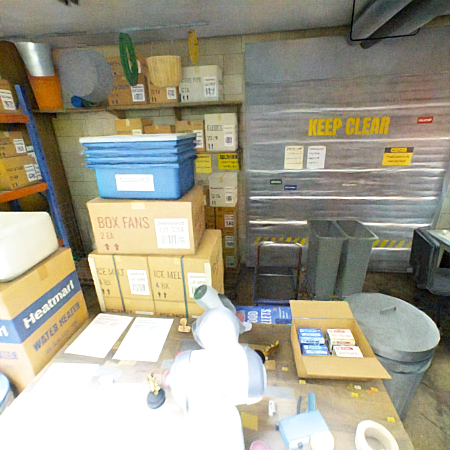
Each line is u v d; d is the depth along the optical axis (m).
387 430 0.867
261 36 2.732
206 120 2.808
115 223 1.363
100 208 1.339
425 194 3.038
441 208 3.036
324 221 2.866
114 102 2.870
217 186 2.983
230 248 3.230
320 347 1.137
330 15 2.351
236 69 2.873
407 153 2.913
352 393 1.031
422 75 2.657
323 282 2.625
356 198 3.156
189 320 1.448
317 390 1.046
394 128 2.851
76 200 3.740
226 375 0.549
